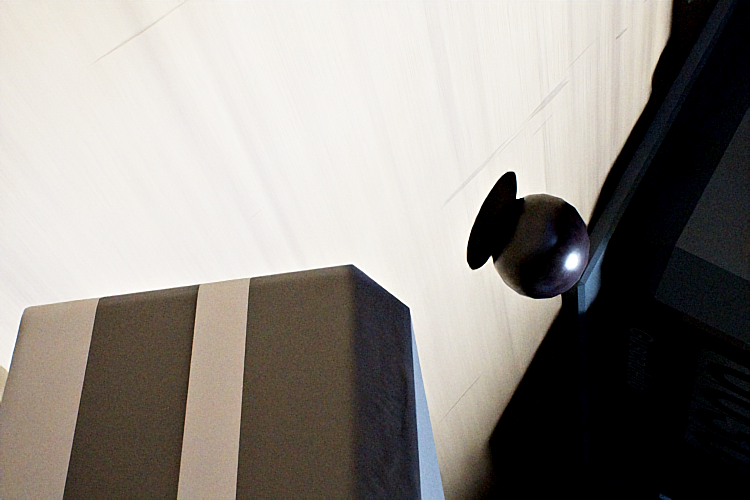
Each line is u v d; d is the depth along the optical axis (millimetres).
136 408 62
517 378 373
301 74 179
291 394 62
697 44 381
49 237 144
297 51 176
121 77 143
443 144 239
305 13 173
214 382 63
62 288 151
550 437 456
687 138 406
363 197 217
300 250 204
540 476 472
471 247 281
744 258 387
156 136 154
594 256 367
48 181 140
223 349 64
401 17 200
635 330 424
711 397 431
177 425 61
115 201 153
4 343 145
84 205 147
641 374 455
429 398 303
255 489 58
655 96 373
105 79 141
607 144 347
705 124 408
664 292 395
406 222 240
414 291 261
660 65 362
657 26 340
